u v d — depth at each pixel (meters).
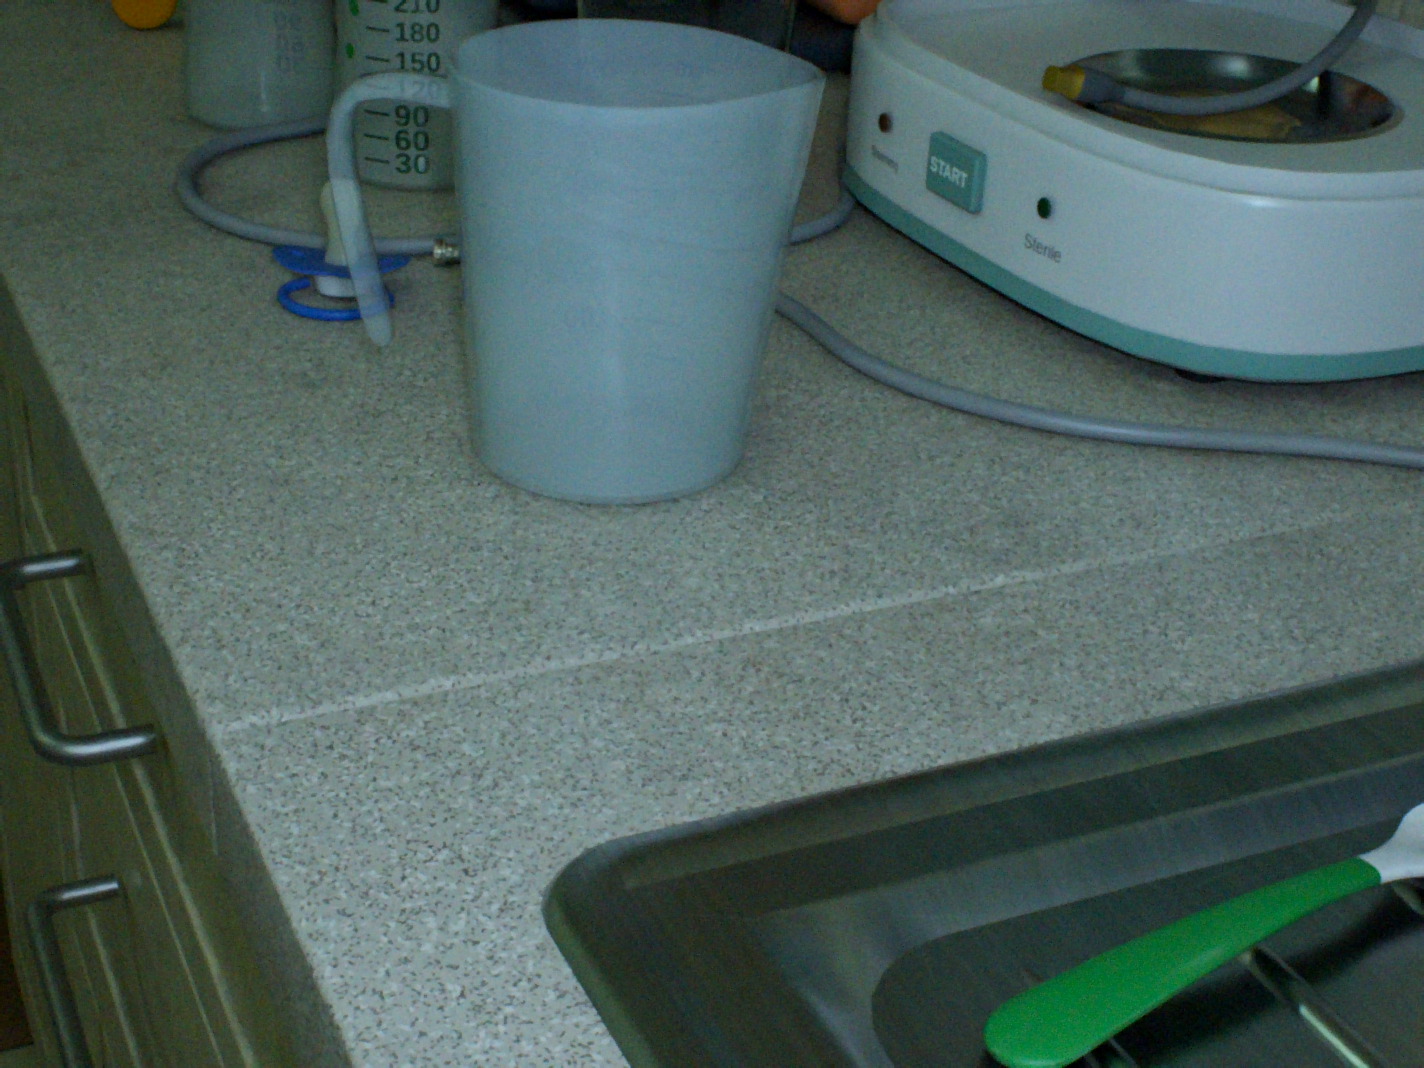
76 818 0.975
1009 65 0.775
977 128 0.706
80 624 0.828
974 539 0.572
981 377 0.674
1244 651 0.525
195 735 0.488
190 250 0.744
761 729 0.483
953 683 0.505
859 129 0.786
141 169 0.822
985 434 0.635
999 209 0.703
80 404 0.624
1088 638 0.527
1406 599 0.553
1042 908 0.434
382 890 0.423
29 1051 1.688
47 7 1.039
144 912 0.775
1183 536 0.580
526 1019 0.391
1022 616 0.536
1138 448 0.631
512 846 0.438
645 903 0.419
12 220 0.763
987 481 0.605
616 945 0.405
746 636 0.520
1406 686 0.506
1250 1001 0.411
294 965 0.418
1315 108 0.782
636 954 0.402
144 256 0.737
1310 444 0.626
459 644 0.510
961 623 0.531
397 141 0.802
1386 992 0.415
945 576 0.553
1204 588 0.553
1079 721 0.492
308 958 0.405
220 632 0.510
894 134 0.755
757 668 0.507
